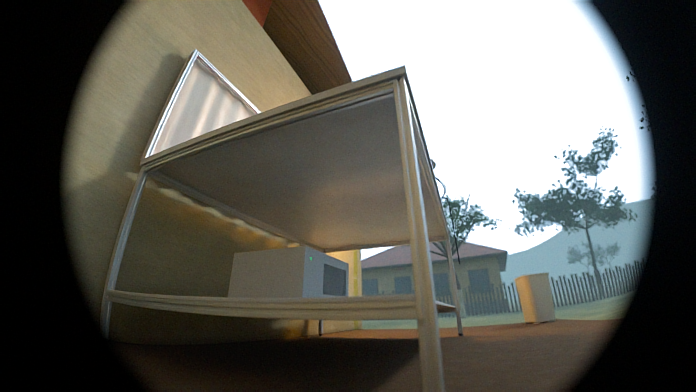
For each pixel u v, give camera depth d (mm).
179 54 1519
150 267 1170
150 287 1147
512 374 661
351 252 3597
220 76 1730
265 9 2605
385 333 2561
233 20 2063
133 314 1035
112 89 1102
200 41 1697
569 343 982
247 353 1172
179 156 1039
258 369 839
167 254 1270
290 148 1064
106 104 1070
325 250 2673
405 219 1872
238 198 1508
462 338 1745
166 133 1340
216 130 986
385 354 1217
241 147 1052
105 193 1029
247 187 1380
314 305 551
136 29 1233
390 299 500
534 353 916
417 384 661
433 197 1442
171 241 1306
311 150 1079
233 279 1040
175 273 1290
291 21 3136
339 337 2182
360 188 1407
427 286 485
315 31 3211
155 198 1264
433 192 1401
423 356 436
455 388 596
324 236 2248
